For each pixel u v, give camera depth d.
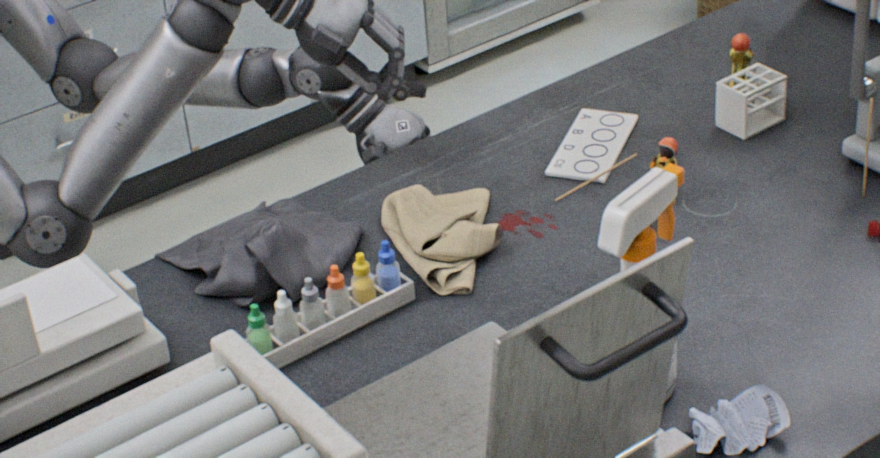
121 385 1.537
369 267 1.579
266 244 1.607
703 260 1.635
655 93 1.937
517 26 3.952
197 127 3.472
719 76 1.960
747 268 1.617
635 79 1.971
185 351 1.575
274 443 1.294
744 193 1.735
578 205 1.741
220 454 1.301
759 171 1.770
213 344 1.399
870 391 1.443
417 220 1.701
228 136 3.533
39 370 1.467
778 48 2.010
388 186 1.805
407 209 1.713
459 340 1.518
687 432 1.416
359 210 1.768
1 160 1.741
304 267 1.624
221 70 1.980
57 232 1.736
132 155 1.750
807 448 1.386
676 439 1.335
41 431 1.488
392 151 1.942
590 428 1.267
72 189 1.737
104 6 3.214
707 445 1.383
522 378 1.160
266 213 1.735
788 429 1.408
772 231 1.669
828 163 1.773
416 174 1.822
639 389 1.281
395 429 1.417
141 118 1.733
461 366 1.485
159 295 1.660
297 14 1.718
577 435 1.260
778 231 1.668
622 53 2.032
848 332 1.517
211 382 1.366
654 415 1.323
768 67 1.970
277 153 3.682
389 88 1.762
